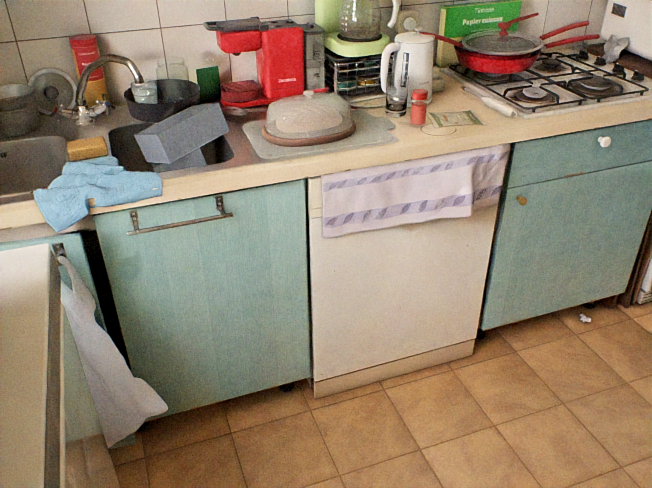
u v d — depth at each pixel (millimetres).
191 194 1444
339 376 1979
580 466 1775
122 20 1762
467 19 2089
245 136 1663
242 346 1768
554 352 2177
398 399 1998
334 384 1989
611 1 2200
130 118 1768
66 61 1767
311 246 1667
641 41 2076
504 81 2009
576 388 2031
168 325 1640
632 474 1751
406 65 1765
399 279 1842
